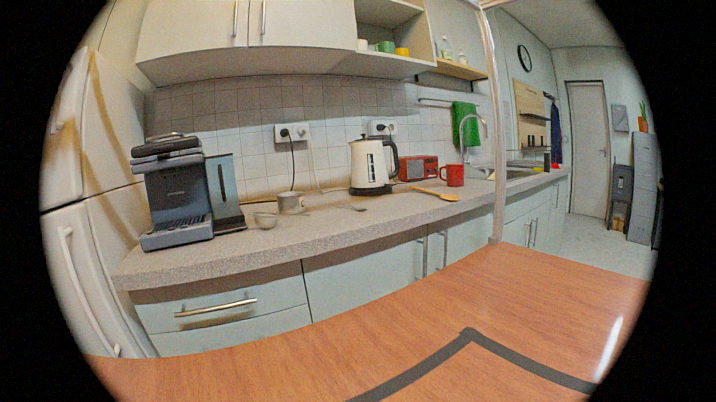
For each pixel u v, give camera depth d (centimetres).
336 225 62.3
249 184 102.9
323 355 37.5
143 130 74.8
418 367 32.7
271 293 55.0
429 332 40.7
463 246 85.6
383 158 97.2
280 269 55.4
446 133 152.2
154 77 66.3
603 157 223.4
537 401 18.2
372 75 119.3
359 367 34.3
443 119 149.6
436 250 78.6
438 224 77.2
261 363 35.0
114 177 48.3
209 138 92.2
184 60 62.7
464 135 150.7
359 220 65.0
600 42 149.3
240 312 51.9
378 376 32.0
